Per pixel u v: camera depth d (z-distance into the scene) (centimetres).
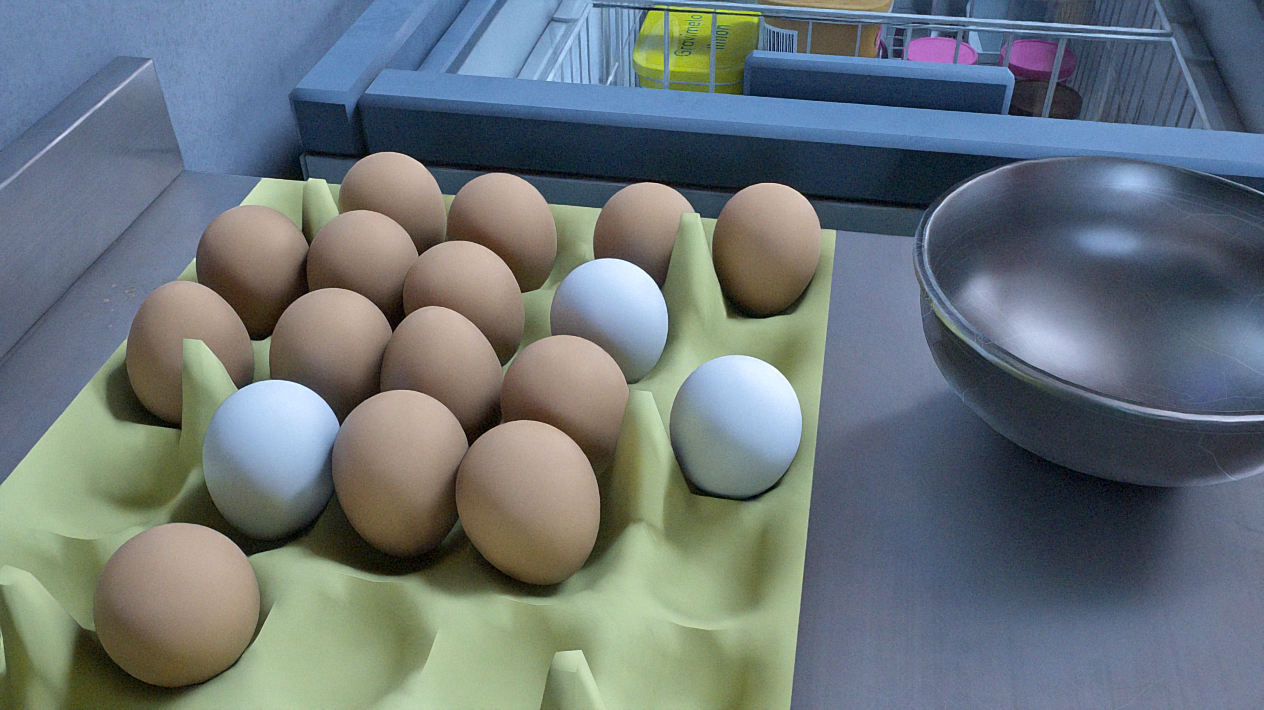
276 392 34.9
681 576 36.1
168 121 55.3
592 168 61.2
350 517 34.9
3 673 31.9
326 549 35.1
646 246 42.9
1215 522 38.4
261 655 32.4
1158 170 43.7
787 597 32.6
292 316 38.3
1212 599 35.9
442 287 40.0
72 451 38.3
